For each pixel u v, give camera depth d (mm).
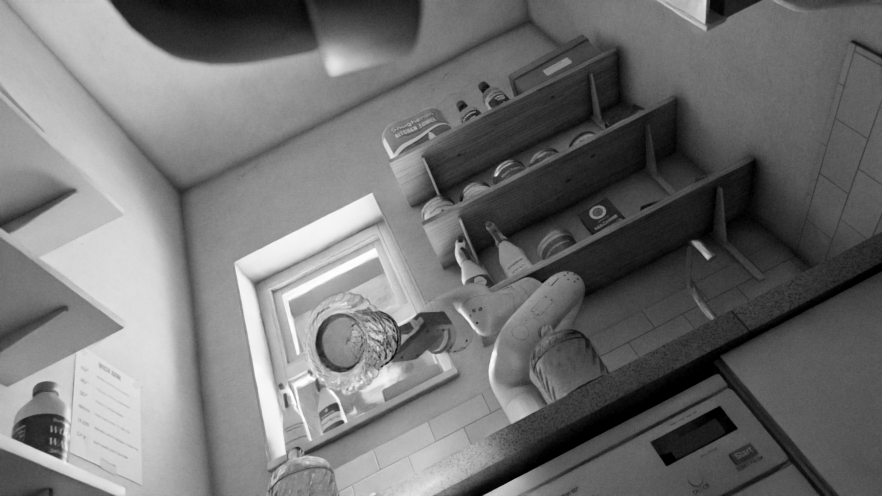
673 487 703
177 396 1602
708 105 1528
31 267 896
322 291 2258
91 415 1230
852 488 642
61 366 1217
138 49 1984
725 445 715
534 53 2298
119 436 1284
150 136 2200
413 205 1950
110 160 1917
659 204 1420
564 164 1637
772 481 681
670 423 748
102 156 1875
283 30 93
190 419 1609
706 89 1502
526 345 1097
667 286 1528
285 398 1669
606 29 1855
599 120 1941
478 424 1439
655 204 1424
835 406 696
